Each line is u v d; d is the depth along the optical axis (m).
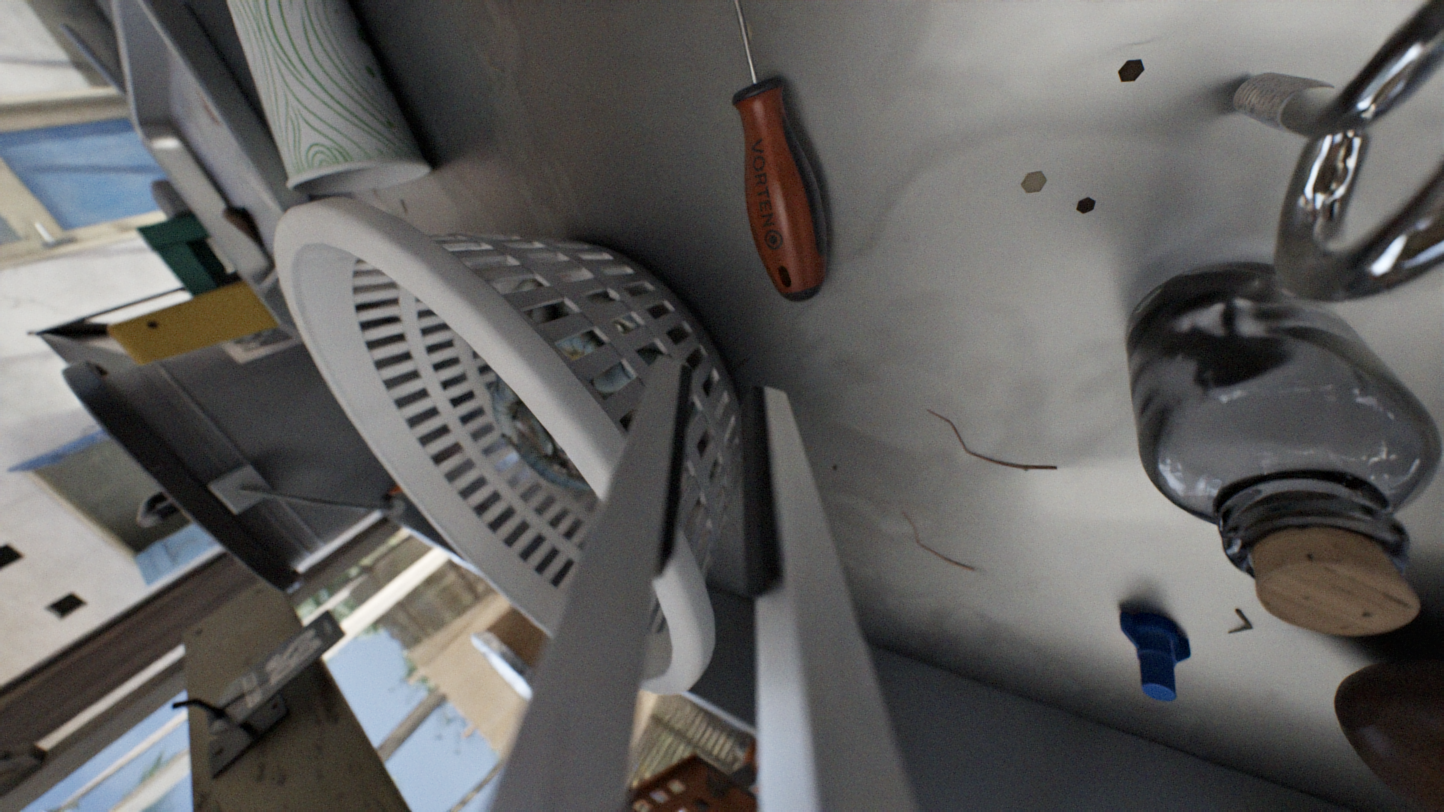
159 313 0.653
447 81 0.249
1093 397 0.157
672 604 0.156
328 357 0.265
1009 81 0.125
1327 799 0.186
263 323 0.742
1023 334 0.159
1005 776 0.230
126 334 0.628
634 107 0.195
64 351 0.643
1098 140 0.122
